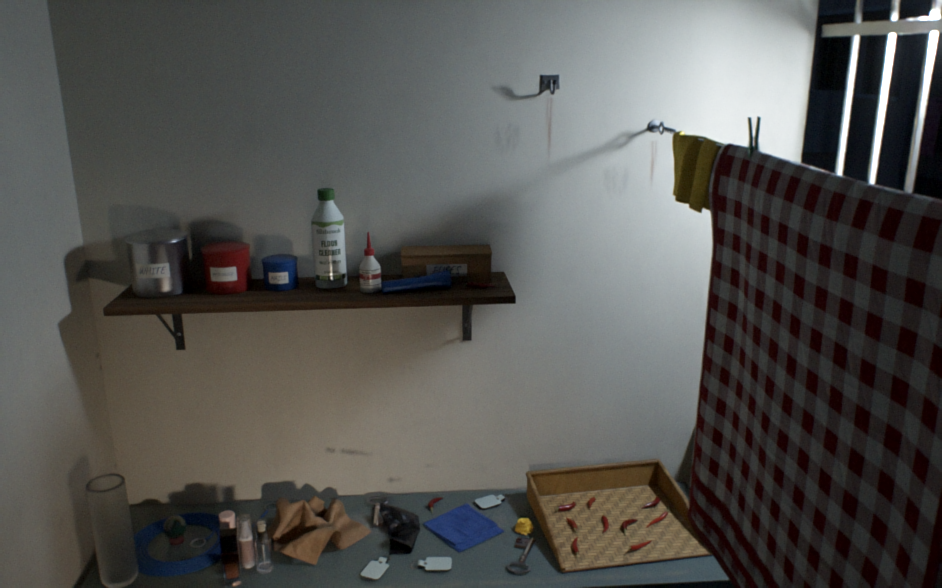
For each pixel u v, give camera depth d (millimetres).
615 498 1975
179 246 1713
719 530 1452
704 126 1817
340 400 1956
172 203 1795
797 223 1117
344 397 1954
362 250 1852
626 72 1772
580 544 1793
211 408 1942
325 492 2025
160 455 1969
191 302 1681
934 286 844
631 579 1678
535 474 1965
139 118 1739
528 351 1948
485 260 1775
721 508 1444
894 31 1510
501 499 1971
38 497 1556
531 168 1821
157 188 1784
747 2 1745
